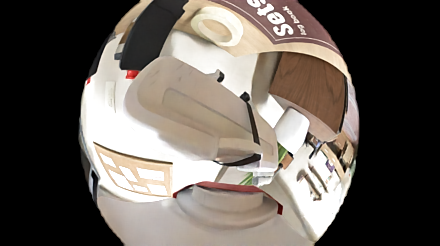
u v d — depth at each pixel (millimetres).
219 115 68
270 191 1775
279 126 275
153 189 414
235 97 86
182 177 465
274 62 292
